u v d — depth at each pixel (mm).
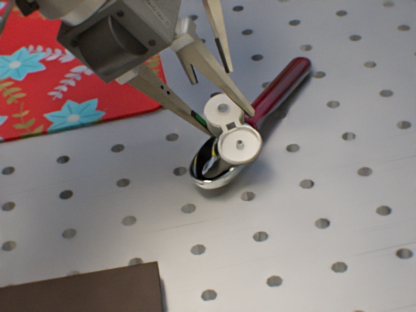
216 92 941
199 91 945
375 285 721
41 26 1075
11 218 834
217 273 751
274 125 888
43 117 938
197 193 828
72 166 879
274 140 871
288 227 781
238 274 748
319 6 1040
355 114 885
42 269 780
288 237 772
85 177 864
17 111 952
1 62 1027
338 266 748
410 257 749
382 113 881
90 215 824
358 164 830
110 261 777
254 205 807
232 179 819
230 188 827
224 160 851
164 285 749
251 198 826
